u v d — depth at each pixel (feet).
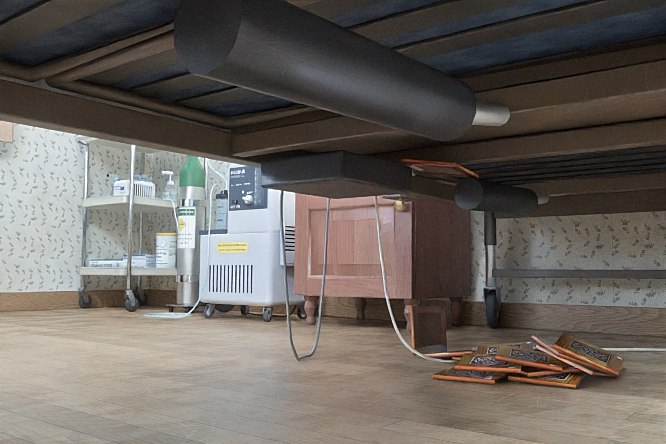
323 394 3.117
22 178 9.124
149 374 3.668
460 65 2.746
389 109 1.627
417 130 1.822
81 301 9.638
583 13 2.131
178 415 2.643
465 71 2.832
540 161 5.007
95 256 9.990
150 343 5.204
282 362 4.191
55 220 9.493
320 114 3.330
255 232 7.540
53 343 5.140
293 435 2.337
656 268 6.056
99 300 9.972
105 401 2.907
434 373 3.777
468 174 3.803
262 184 3.658
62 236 9.570
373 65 1.503
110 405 2.823
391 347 5.051
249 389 3.233
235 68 1.219
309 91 1.396
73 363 4.065
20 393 3.071
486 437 2.323
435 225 6.540
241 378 3.560
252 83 1.298
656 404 2.909
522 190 4.366
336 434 2.356
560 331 6.476
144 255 9.770
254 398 3.007
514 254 6.920
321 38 1.350
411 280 6.141
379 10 2.171
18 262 9.029
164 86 3.021
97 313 8.650
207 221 9.965
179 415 2.643
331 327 6.795
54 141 9.531
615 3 2.048
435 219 6.546
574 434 2.369
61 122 2.838
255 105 3.439
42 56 2.658
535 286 6.756
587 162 5.035
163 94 3.159
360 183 3.467
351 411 2.743
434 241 6.510
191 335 5.864
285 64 1.285
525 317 6.764
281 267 7.515
